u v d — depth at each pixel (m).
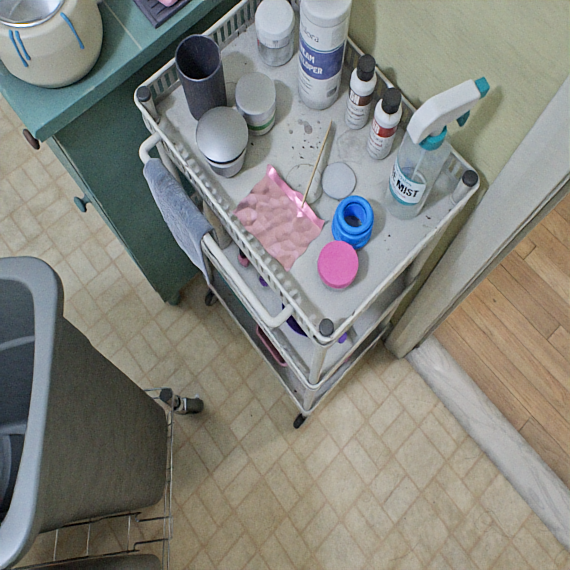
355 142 0.784
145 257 1.156
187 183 1.082
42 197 1.596
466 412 1.411
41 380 0.558
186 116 0.796
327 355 1.004
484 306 1.502
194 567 1.305
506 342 1.472
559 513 1.345
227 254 1.065
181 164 0.740
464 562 1.313
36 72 0.688
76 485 0.684
